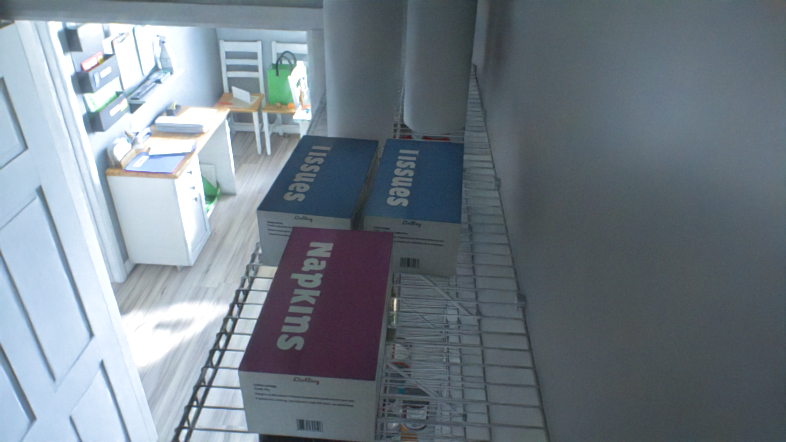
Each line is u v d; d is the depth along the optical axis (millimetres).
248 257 4064
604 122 445
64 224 1889
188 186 3733
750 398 240
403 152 853
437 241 712
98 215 3516
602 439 413
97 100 3382
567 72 563
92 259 2127
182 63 4608
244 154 5407
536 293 650
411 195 746
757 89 246
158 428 2864
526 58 783
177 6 1555
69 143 3243
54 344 1871
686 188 306
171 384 3098
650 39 364
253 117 5209
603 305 426
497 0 1117
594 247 454
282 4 1549
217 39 5367
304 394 503
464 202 1482
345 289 585
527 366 678
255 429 535
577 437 472
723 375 261
